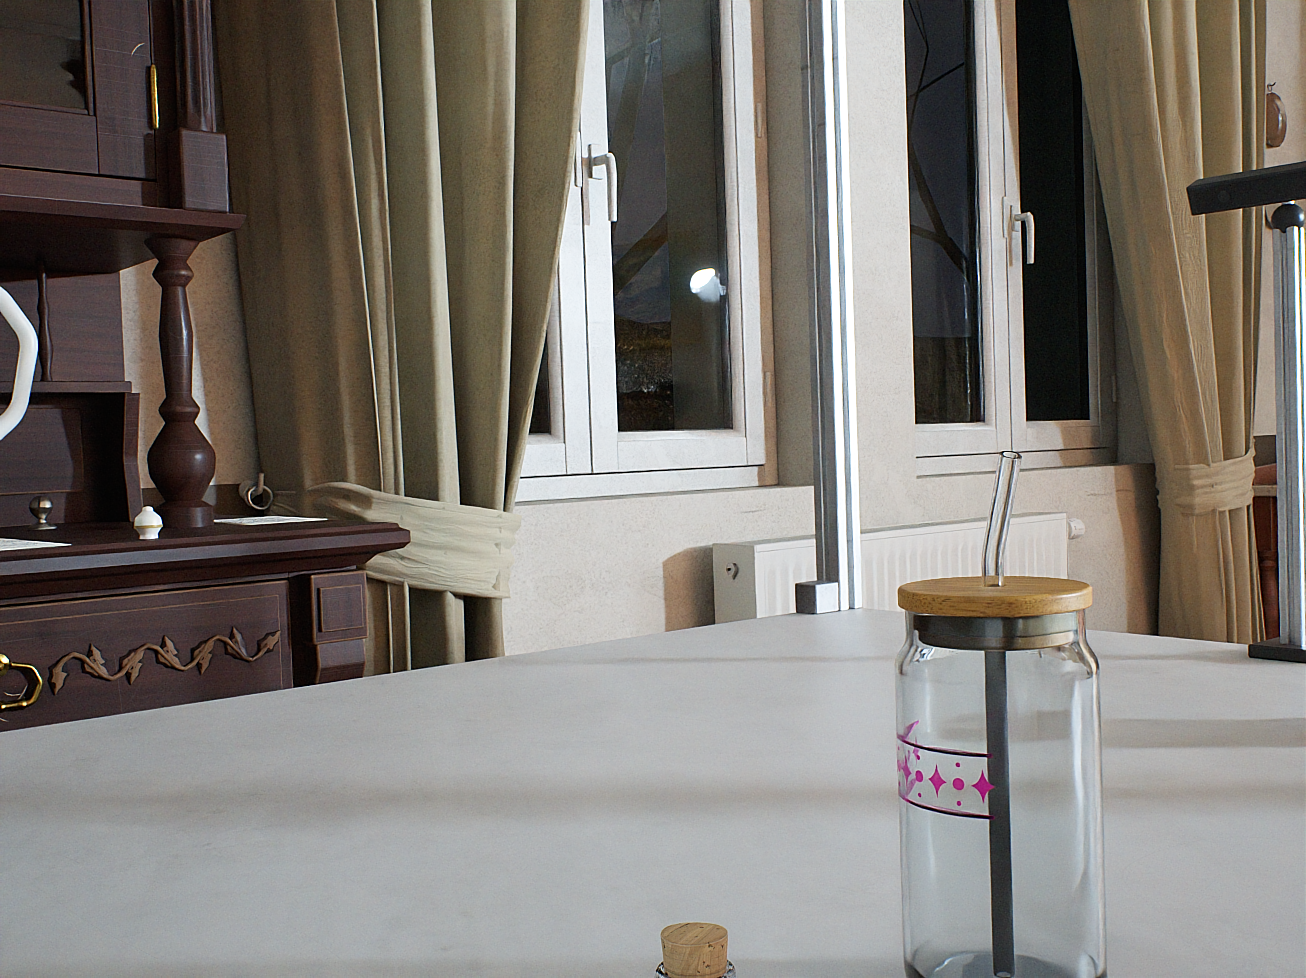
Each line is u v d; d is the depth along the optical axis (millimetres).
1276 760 842
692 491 2664
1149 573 3546
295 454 1898
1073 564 3319
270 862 702
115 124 1464
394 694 1177
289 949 577
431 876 670
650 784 836
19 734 1059
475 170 2000
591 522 2364
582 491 2501
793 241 2768
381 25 1954
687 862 678
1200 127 3271
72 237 1502
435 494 1908
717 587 2489
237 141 1914
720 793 809
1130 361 3625
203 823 782
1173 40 3265
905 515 2909
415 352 1928
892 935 569
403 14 1895
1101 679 1133
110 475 1783
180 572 1346
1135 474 3500
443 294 1933
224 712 1121
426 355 1905
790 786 819
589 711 1072
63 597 1301
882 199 2858
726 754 909
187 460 1529
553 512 2311
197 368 1913
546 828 747
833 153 1623
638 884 647
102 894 659
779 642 1401
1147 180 3211
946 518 3000
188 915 625
